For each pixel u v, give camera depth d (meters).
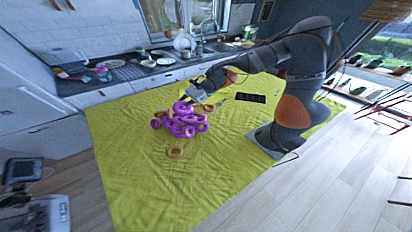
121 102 1.186
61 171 1.374
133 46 1.516
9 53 0.846
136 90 1.360
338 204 1.190
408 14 1.310
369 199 1.221
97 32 1.262
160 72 1.329
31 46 1.109
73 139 1.326
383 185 1.310
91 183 1.294
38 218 0.992
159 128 0.943
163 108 1.134
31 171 1.071
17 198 0.794
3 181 0.923
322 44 0.437
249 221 1.096
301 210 1.154
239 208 1.160
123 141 0.888
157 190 0.676
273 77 1.551
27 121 0.984
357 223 1.094
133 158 0.801
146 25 1.569
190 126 0.904
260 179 1.338
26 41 1.074
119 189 0.678
